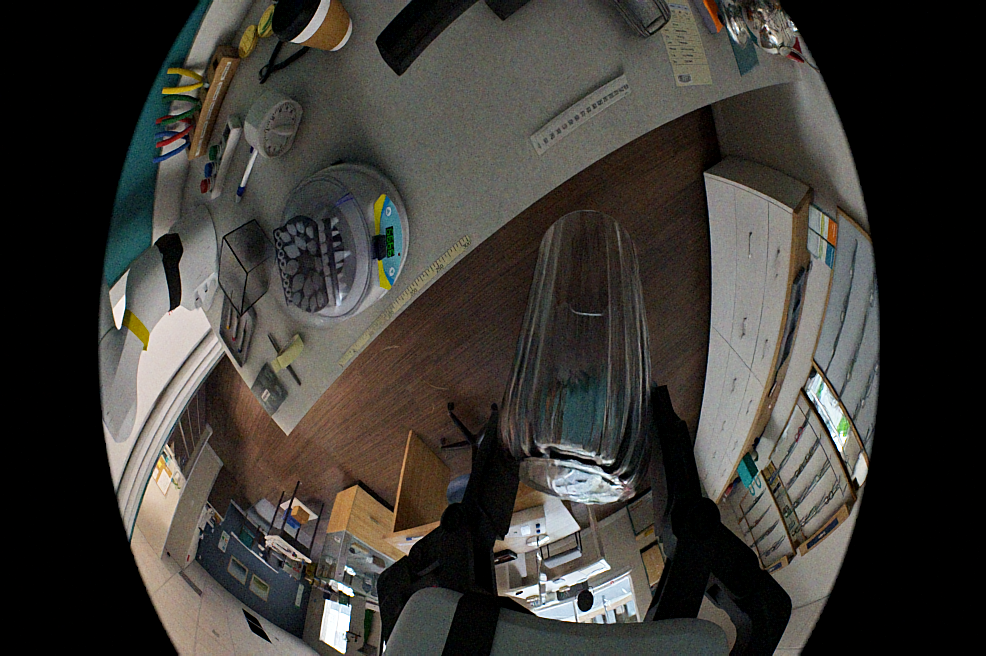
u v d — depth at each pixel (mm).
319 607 4306
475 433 1825
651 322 1436
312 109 188
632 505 2639
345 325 335
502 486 96
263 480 2502
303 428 1811
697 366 1669
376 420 1740
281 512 3073
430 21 107
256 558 3670
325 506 2589
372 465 2029
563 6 154
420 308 1334
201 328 660
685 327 1467
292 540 1849
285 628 3242
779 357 614
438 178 255
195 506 1467
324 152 219
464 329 1409
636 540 2403
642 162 976
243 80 120
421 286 315
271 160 203
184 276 157
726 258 941
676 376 1697
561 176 257
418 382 1575
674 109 198
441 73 197
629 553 2383
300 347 321
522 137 237
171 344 416
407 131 226
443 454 1939
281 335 334
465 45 182
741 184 601
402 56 119
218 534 2691
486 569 80
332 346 351
